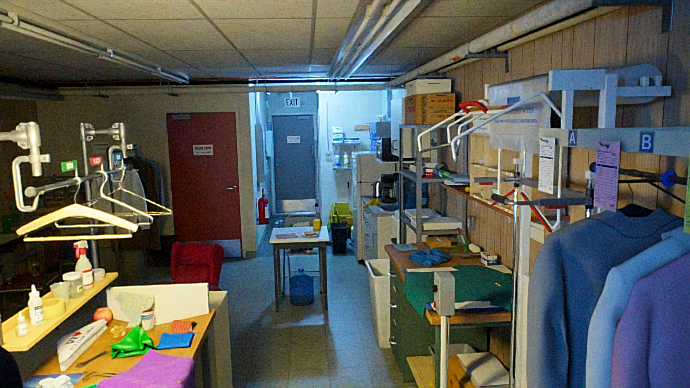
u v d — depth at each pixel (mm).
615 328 1148
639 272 1133
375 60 4991
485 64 3501
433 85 4124
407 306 3463
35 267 4783
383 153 5829
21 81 5631
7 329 1804
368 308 4972
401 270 3115
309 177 10319
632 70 1788
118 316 2483
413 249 3697
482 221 3658
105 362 2040
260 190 7823
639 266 1134
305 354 4013
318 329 4493
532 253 2854
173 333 2299
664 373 1079
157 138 6643
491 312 2479
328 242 7743
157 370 1938
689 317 1060
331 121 8252
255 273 6218
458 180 3509
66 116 6526
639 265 1135
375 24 2922
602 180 1208
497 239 3378
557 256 1401
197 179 6758
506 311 2488
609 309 1145
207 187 6782
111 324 2432
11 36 3266
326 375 3672
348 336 4332
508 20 3087
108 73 5657
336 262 6628
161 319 2421
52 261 4715
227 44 3793
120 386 1802
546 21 2133
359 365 3812
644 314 1058
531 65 2794
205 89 6344
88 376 1906
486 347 3546
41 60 4482
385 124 6913
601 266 1404
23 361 3997
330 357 3952
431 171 4026
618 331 1077
